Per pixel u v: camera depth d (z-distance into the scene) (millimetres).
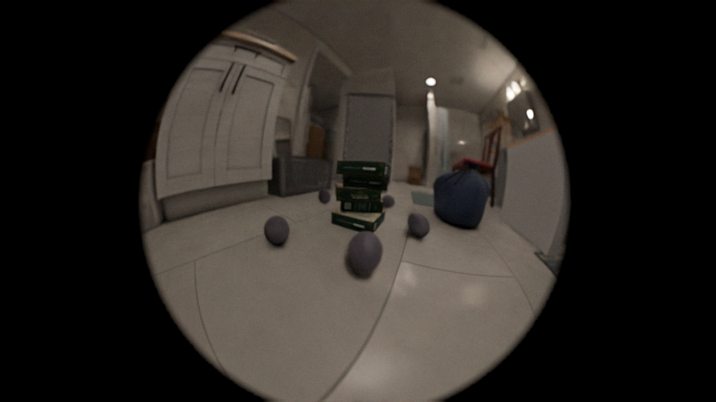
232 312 60
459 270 164
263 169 495
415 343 64
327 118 3433
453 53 515
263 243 220
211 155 249
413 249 251
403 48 822
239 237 214
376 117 861
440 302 111
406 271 185
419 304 116
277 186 625
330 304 121
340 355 57
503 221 395
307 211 454
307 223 352
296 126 1103
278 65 320
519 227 238
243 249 181
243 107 302
